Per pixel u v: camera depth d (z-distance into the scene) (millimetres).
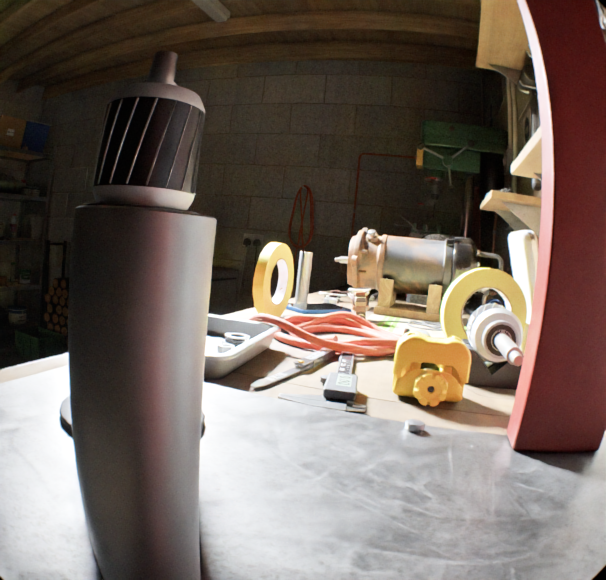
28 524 123
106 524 91
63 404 248
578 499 173
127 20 2212
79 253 87
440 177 1673
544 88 240
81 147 3505
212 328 586
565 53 222
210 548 148
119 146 219
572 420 241
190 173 243
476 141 1577
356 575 138
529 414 252
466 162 1615
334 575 137
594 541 120
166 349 90
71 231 3572
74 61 2902
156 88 219
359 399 392
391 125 2723
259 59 2886
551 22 220
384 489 209
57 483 167
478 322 460
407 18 2143
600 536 122
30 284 3567
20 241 3336
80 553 120
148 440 90
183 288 91
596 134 224
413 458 248
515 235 604
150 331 88
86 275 86
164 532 94
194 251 93
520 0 241
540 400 249
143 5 2173
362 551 154
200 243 94
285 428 282
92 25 2310
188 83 3146
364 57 2666
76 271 88
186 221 89
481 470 230
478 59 1005
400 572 138
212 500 185
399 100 2694
